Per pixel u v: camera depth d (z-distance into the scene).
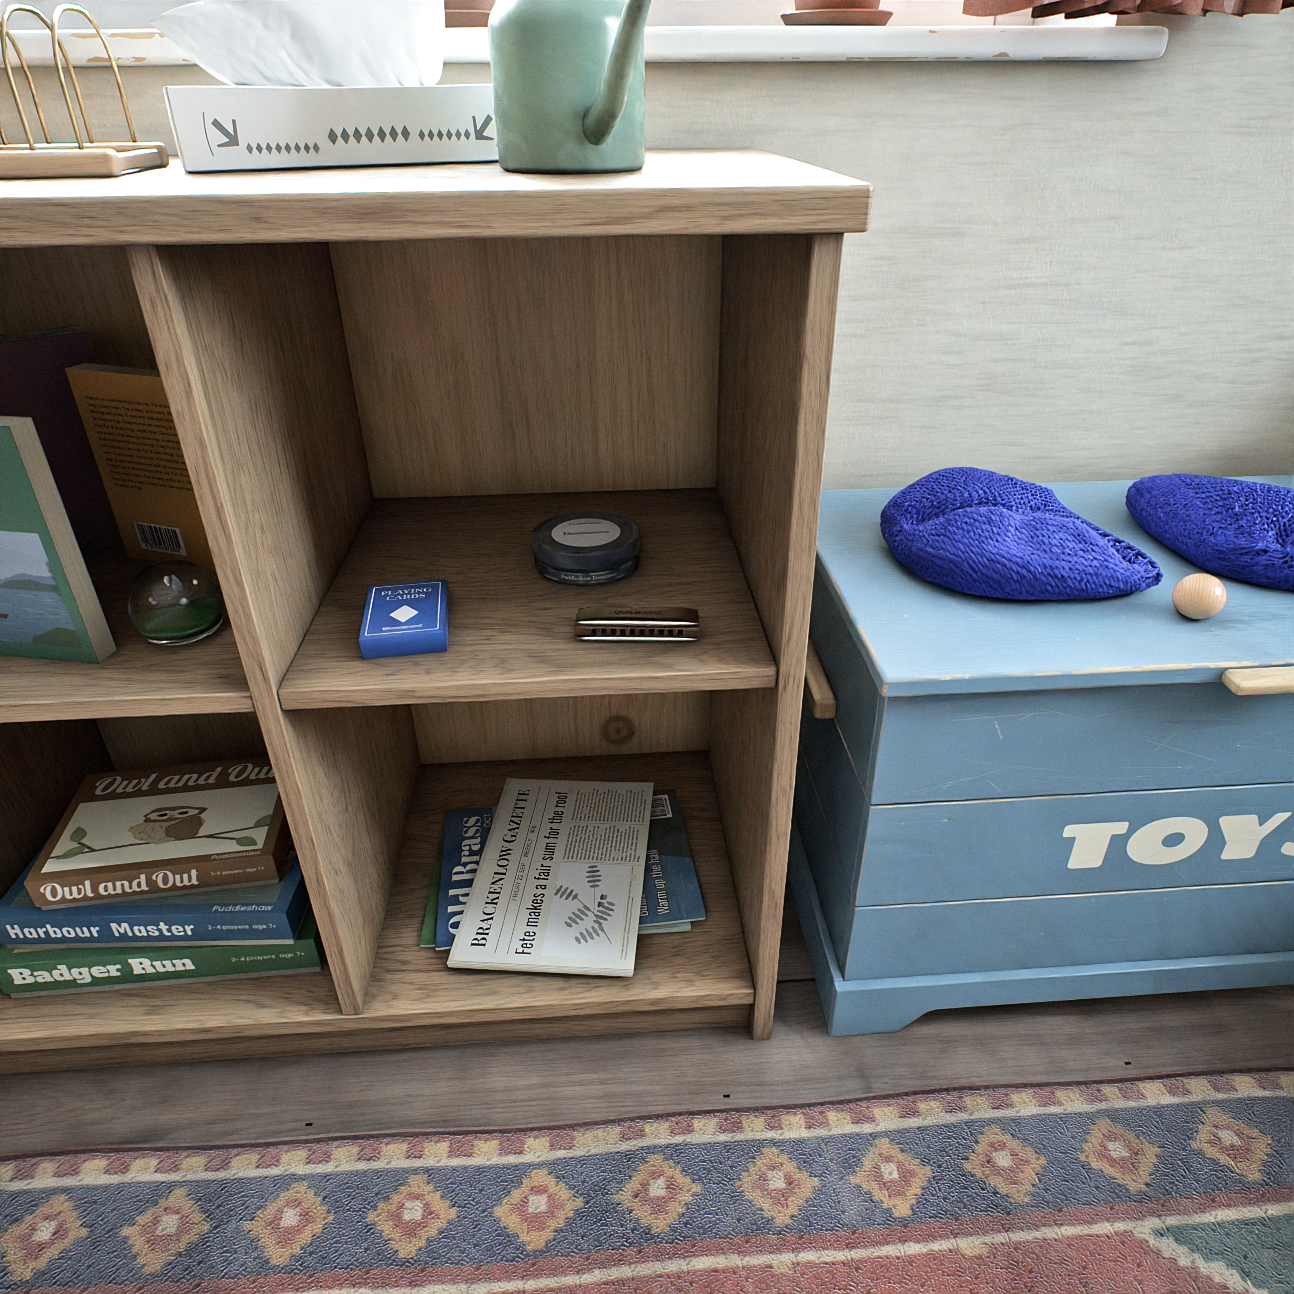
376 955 0.934
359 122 0.643
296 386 0.761
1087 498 1.008
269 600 0.678
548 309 0.920
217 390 0.600
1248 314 1.007
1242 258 0.975
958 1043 0.928
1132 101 0.891
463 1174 0.813
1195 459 1.093
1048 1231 0.768
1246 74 0.885
